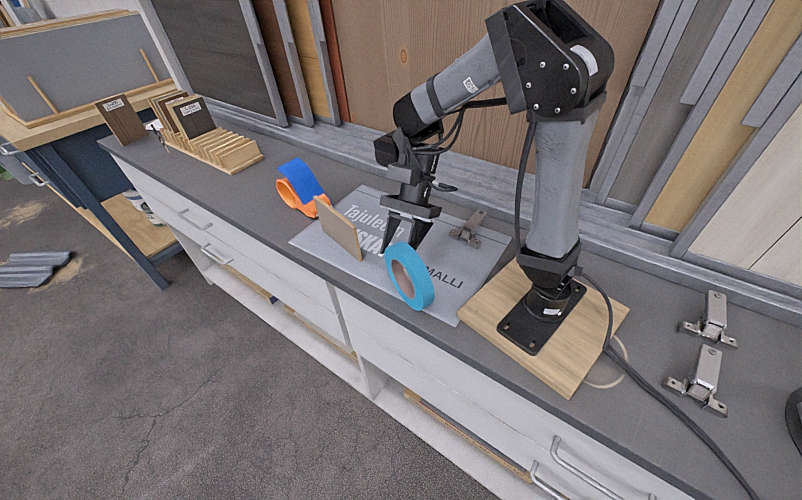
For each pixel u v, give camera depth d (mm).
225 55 1100
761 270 570
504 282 642
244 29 971
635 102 649
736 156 514
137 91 1465
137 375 1493
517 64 358
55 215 2414
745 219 541
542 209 449
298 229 815
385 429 1282
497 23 344
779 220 516
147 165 1085
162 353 1566
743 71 479
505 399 591
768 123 459
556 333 559
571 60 318
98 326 1695
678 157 583
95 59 1341
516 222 467
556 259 477
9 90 1195
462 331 591
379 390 1265
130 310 1758
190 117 1049
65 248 2145
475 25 734
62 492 1187
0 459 1275
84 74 1332
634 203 721
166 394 1424
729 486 416
